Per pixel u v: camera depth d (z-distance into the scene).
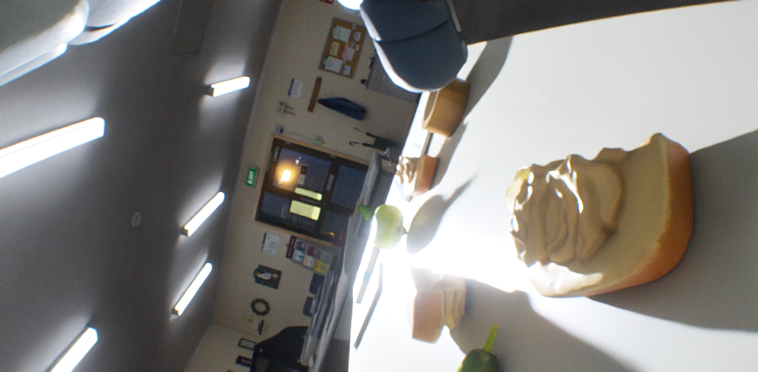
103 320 3.187
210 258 6.677
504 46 0.504
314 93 6.611
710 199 0.145
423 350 0.479
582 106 0.280
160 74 3.155
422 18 0.070
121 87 2.618
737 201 0.130
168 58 3.200
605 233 0.176
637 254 0.153
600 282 0.171
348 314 2.180
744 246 0.121
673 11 0.190
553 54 0.350
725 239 0.132
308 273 7.607
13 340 1.927
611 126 0.237
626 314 0.180
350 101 6.657
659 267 0.153
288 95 6.642
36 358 2.196
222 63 4.567
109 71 2.401
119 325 3.554
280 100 6.669
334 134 6.830
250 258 7.536
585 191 0.179
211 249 6.595
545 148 0.325
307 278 7.639
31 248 2.017
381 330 0.748
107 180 2.791
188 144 4.310
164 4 2.801
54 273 2.314
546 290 0.216
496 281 0.347
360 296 1.089
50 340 2.359
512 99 0.431
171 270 4.818
